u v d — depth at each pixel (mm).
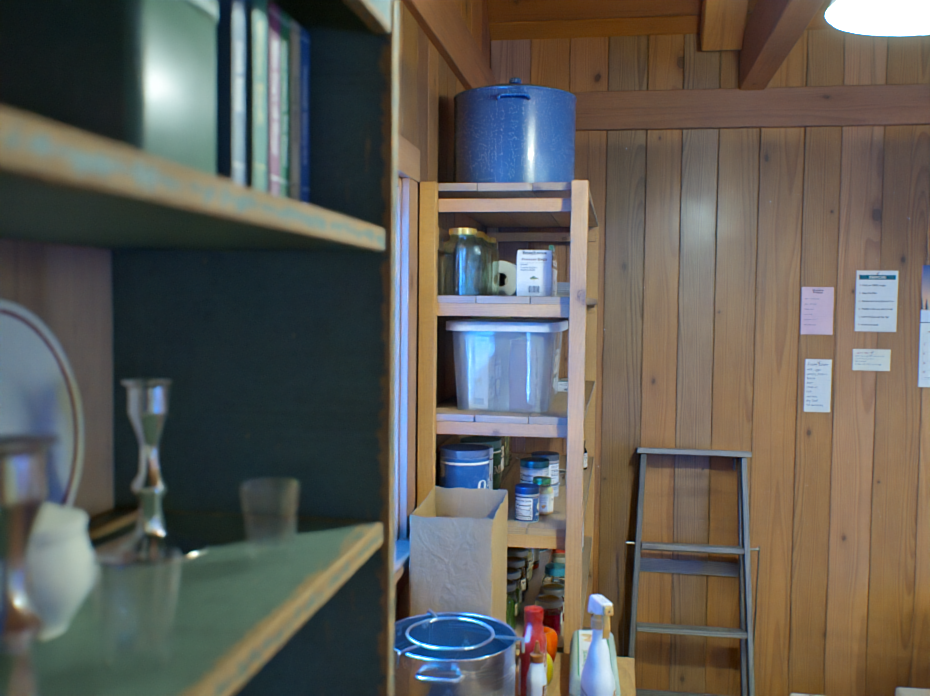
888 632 3337
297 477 870
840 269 3301
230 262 869
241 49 689
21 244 752
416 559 1938
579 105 3394
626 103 3367
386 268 846
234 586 658
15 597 415
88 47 560
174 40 598
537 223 3228
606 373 3452
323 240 702
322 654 874
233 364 874
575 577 2269
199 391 881
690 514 3429
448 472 2386
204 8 636
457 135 2448
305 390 864
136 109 560
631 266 3418
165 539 734
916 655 3326
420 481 2319
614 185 3413
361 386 855
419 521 1935
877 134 3259
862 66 3255
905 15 1495
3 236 699
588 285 3381
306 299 859
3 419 718
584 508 2543
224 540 783
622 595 3484
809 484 3355
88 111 562
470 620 1827
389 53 835
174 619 589
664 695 3462
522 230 3475
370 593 864
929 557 3302
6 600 414
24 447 402
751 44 3011
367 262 848
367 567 863
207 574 686
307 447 866
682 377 3408
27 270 761
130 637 557
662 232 3394
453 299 2320
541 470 2553
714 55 3333
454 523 1924
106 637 557
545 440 3502
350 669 871
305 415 865
